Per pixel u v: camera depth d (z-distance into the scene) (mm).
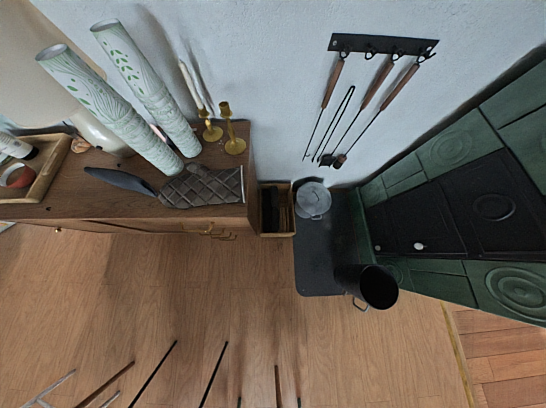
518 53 341
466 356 882
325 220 1224
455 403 801
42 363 884
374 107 527
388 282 790
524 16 277
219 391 851
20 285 1053
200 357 914
